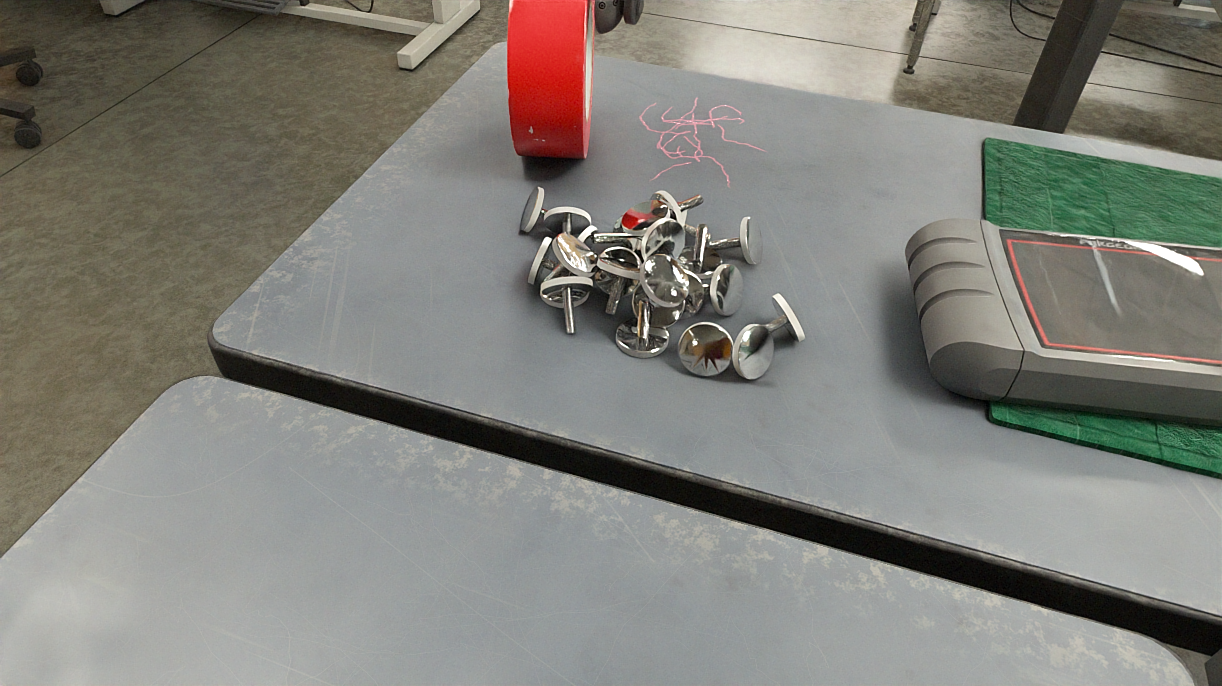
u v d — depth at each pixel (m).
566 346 0.461
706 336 0.437
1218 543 0.380
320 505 0.380
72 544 0.361
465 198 0.562
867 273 0.516
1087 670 0.334
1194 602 0.357
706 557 0.366
